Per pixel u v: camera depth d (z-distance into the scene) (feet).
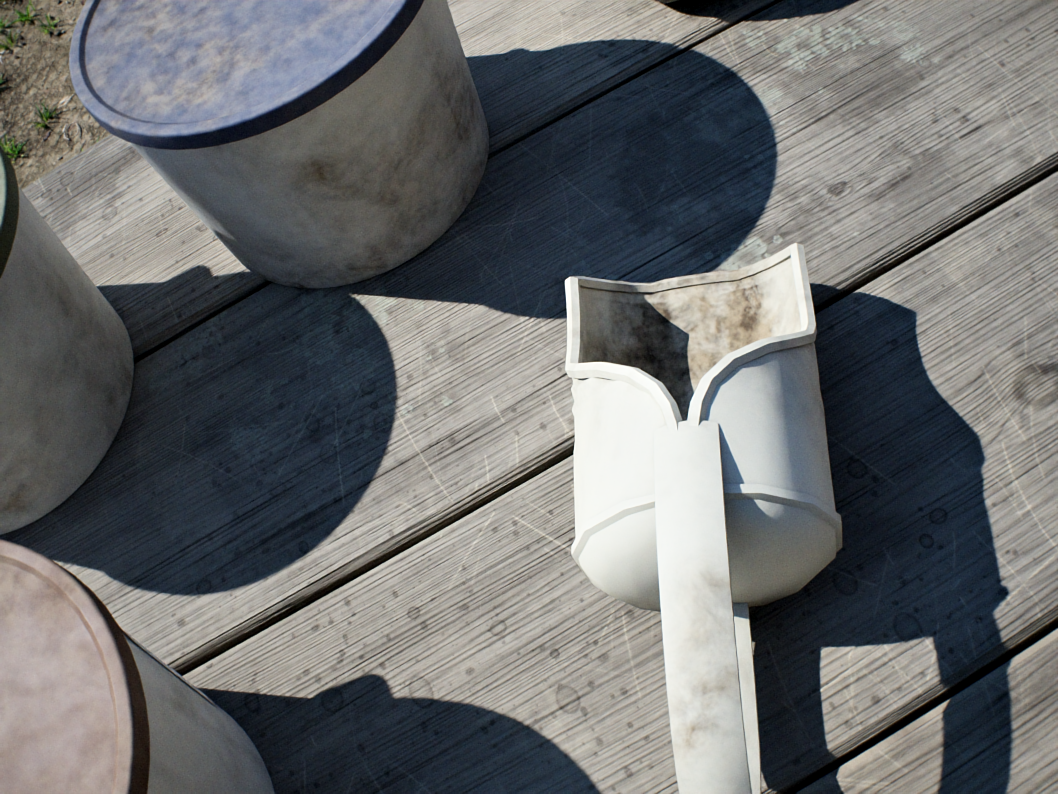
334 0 1.500
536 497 1.546
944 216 1.581
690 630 1.111
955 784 1.249
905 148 1.648
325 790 1.432
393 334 1.721
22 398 1.566
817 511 1.227
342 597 1.549
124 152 2.060
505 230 1.757
